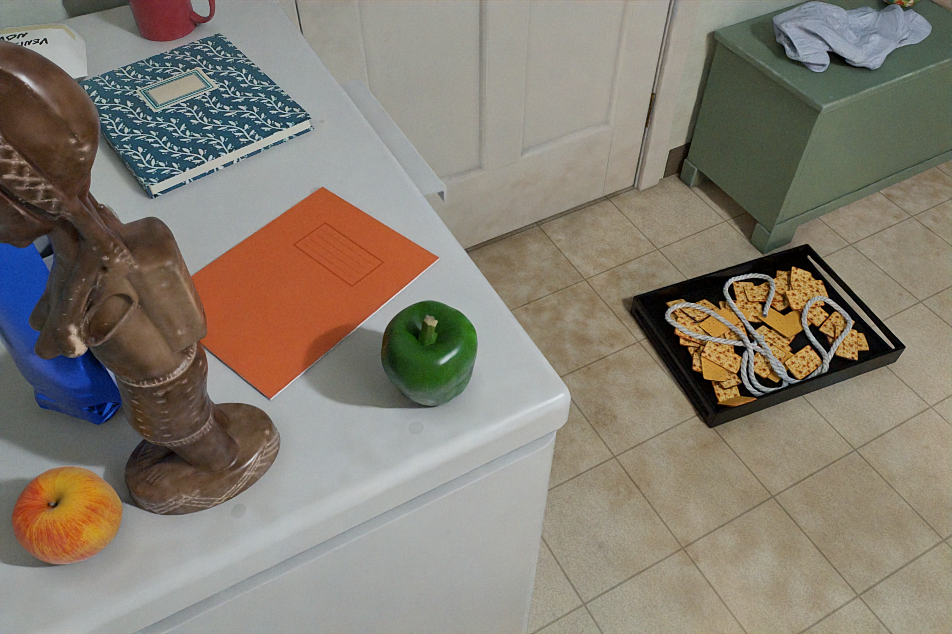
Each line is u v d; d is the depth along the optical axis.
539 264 1.977
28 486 0.562
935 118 1.951
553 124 1.864
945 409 1.688
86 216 0.414
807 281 1.887
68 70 0.979
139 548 0.597
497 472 0.722
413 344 0.624
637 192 2.158
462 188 1.840
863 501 1.547
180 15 1.062
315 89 1.000
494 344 0.726
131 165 0.870
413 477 0.650
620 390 1.723
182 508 0.609
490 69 1.634
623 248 2.014
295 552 0.639
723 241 2.030
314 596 0.714
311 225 0.828
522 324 1.848
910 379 1.740
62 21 1.112
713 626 1.389
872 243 2.024
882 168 2.000
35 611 0.566
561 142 1.905
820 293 1.877
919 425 1.662
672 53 1.838
